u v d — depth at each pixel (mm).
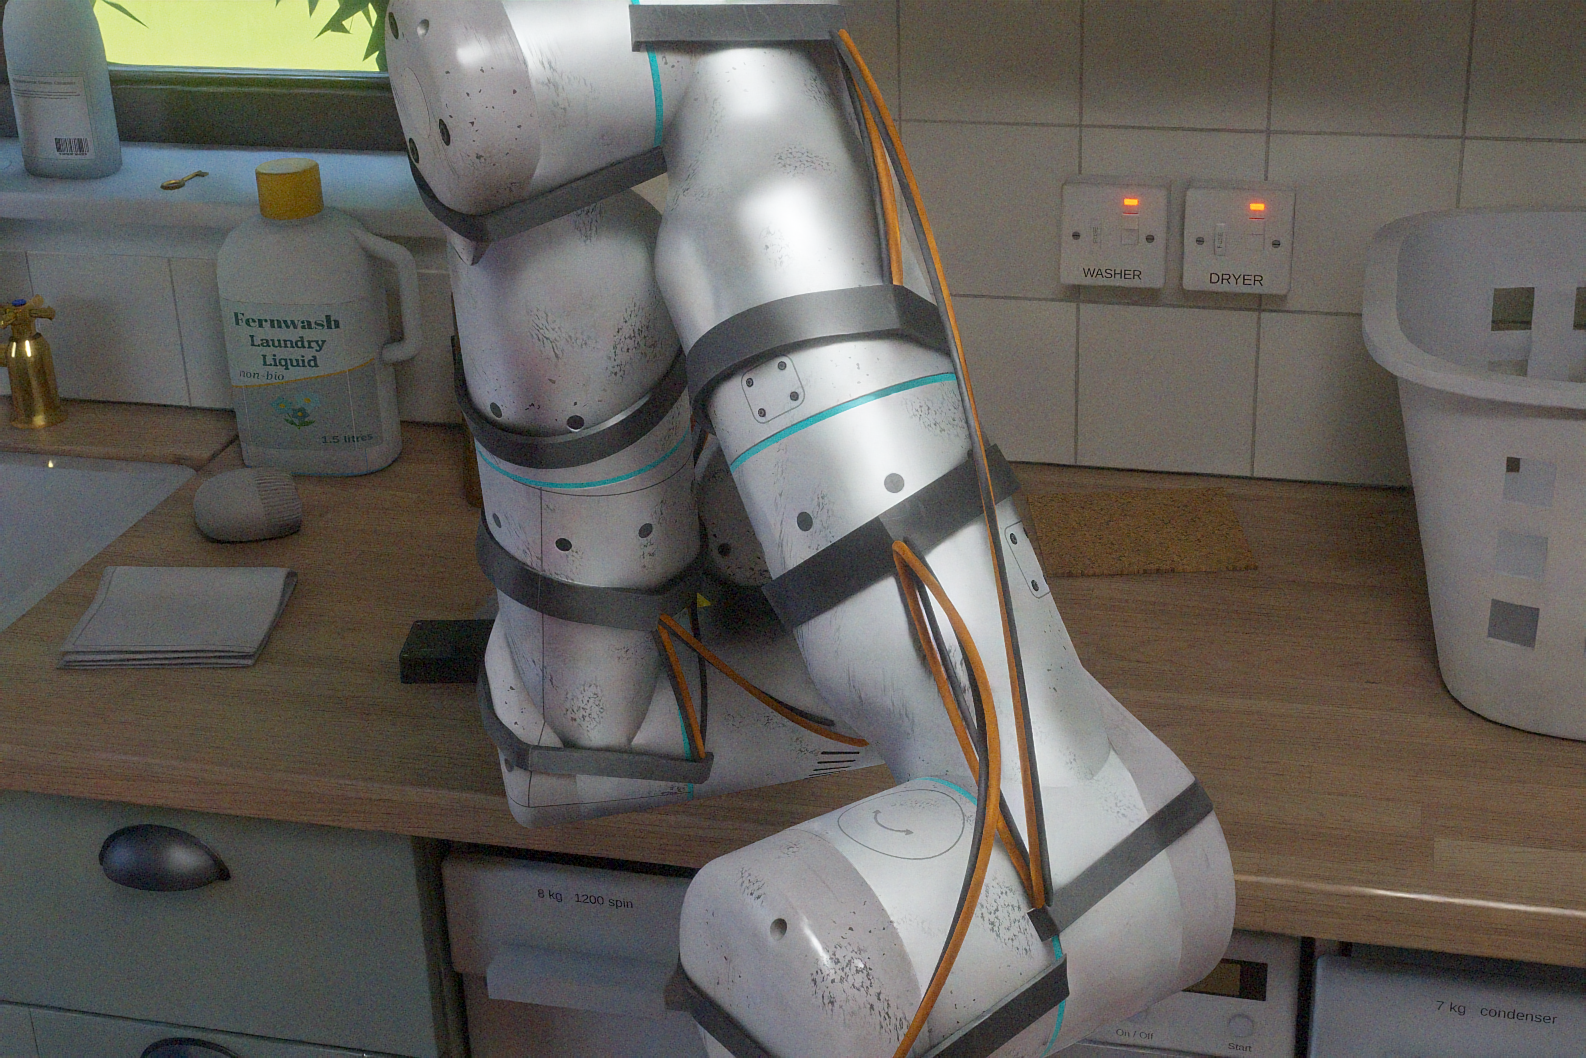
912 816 900
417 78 972
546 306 1038
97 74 2180
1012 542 944
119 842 1699
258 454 2093
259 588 1848
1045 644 935
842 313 932
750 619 1234
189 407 2265
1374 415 1959
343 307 2021
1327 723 1624
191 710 1702
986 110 1938
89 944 1760
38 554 2205
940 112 1948
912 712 931
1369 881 1445
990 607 925
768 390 940
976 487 937
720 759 1218
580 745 1195
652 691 1204
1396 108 1853
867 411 931
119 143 2233
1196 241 1902
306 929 1699
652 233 1058
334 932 1694
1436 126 1850
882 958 853
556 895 1648
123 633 1800
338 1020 1727
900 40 1932
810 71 991
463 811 1588
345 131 2270
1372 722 1623
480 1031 1746
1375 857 1469
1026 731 847
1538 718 1587
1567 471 1481
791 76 982
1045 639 936
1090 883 893
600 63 962
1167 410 2004
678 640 1223
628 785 1214
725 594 1210
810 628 947
